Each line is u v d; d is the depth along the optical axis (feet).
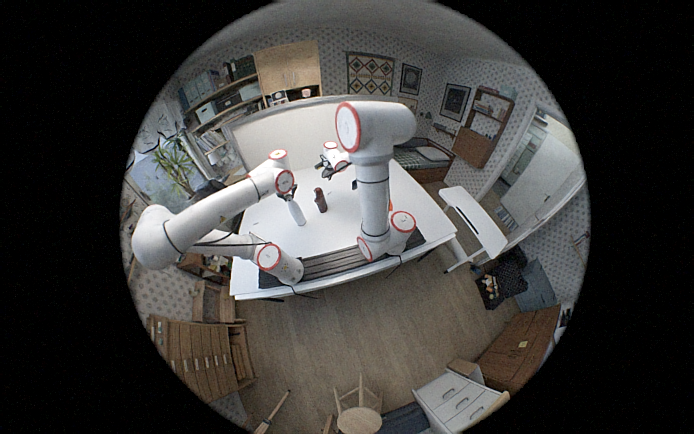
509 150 2.909
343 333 3.093
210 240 0.842
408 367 2.293
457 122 4.919
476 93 2.728
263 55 1.299
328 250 2.361
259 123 2.466
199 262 2.087
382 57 3.065
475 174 5.247
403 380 2.026
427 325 3.076
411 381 1.963
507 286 2.749
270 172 1.054
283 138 3.117
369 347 2.813
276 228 2.658
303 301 3.658
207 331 1.344
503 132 2.821
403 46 2.563
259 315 3.173
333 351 2.727
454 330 2.795
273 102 2.636
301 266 1.936
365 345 2.856
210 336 1.348
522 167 6.875
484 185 4.876
